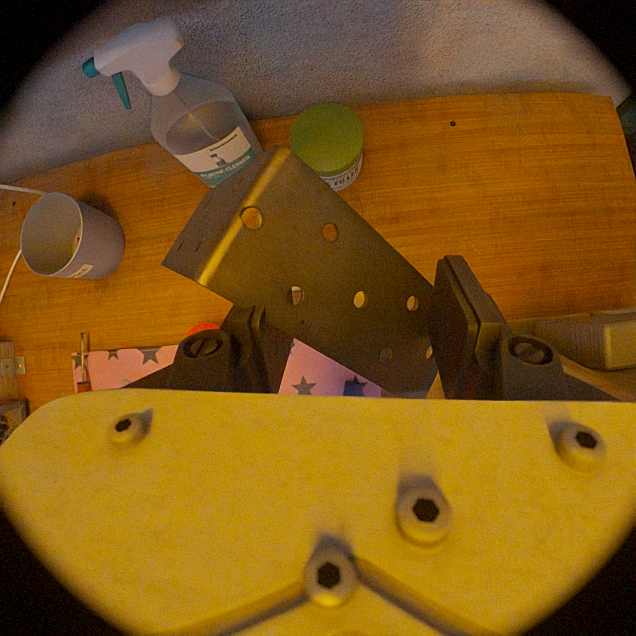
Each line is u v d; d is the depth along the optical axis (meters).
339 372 0.422
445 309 0.094
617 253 0.394
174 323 0.452
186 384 0.063
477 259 0.413
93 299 0.467
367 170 0.431
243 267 0.079
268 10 0.297
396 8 0.304
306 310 0.090
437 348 0.103
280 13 0.303
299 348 0.429
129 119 0.440
